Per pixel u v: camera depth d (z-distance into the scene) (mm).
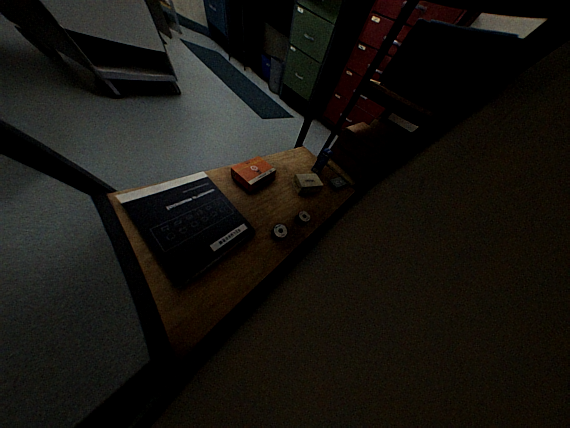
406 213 171
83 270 399
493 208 94
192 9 2072
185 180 397
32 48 839
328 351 89
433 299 71
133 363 338
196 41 1960
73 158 565
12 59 756
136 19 769
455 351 54
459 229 96
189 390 242
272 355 131
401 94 607
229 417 115
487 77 352
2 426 293
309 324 126
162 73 941
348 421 60
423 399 51
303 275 279
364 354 73
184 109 985
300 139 803
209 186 410
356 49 1221
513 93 337
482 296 61
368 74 551
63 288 375
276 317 200
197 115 994
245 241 370
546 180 91
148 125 786
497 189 106
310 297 170
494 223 85
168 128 823
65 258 405
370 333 79
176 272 270
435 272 81
